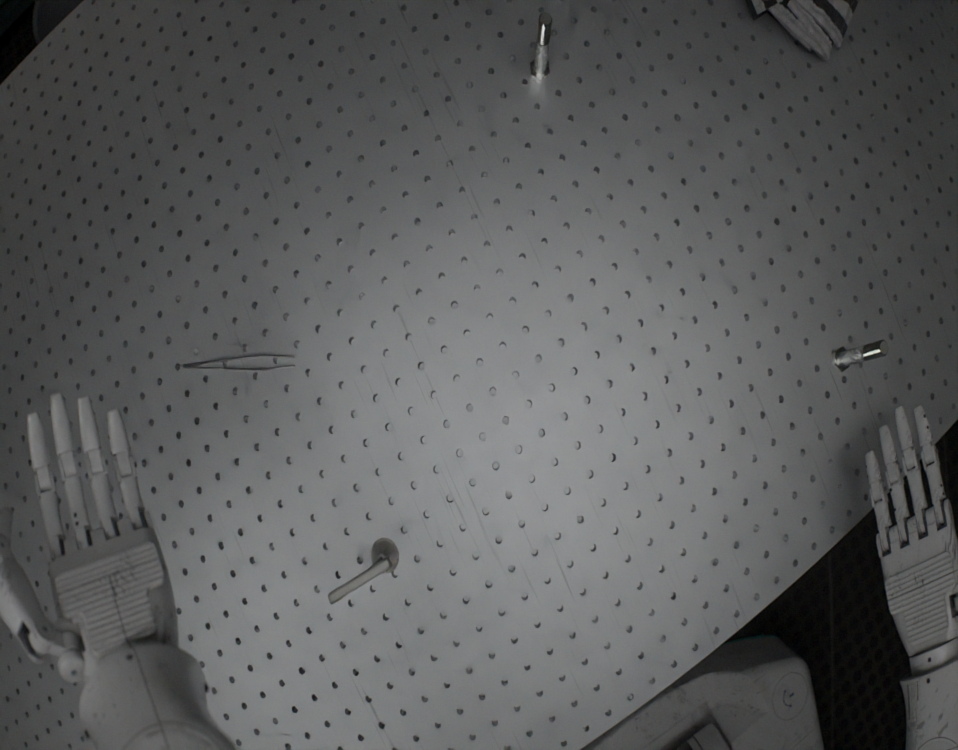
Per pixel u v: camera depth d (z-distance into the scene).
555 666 0.653
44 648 0.305
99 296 0.681
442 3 0.705
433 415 0.672
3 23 1.324
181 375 0.674
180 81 0.699
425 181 0.698
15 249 0.686
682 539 0.662
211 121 0.695
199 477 0.666
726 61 0.701
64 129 0.697
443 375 0.675
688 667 0.652
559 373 0.675
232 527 0.663
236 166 0.691
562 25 0.703
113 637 0.330
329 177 0.690
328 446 0.669
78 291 0.681
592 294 0.681
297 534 0.663
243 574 0.659
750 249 0.684
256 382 0.674
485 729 0.648
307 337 0.677
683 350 0.677
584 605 0.658
